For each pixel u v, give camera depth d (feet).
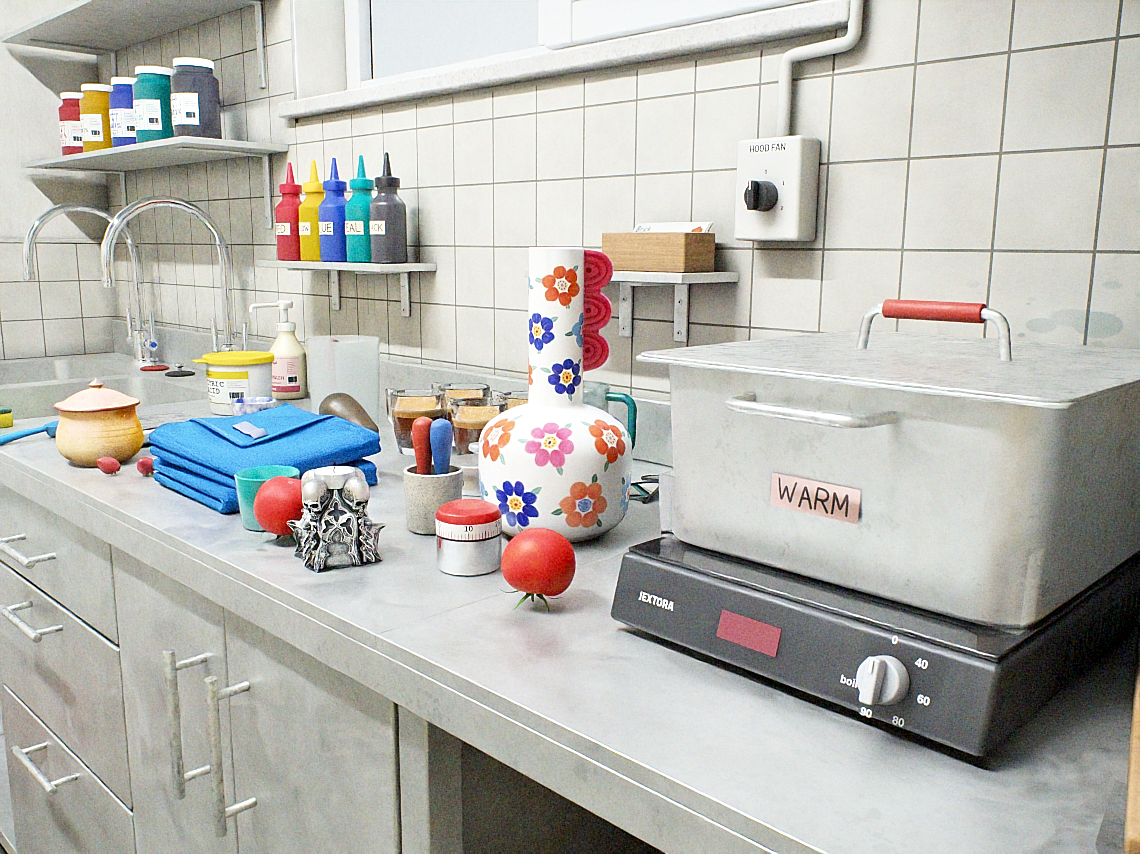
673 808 1.836
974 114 3.350
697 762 1.887
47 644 4.692
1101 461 2.115
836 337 3.002
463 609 2.672
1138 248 3.053
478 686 2.216
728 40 3.912
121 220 6.358
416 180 5.558
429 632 2.511
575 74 4.634
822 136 3.759
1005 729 1.909
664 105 4.267
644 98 4.339
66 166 7.913
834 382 2.106
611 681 2.236
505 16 5.583
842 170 3.719
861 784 1.814
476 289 5.311
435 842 2.593
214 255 7.403
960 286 3.459
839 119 3.701
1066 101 3.144
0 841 5.901
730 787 1.801
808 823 1.690
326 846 2.954
